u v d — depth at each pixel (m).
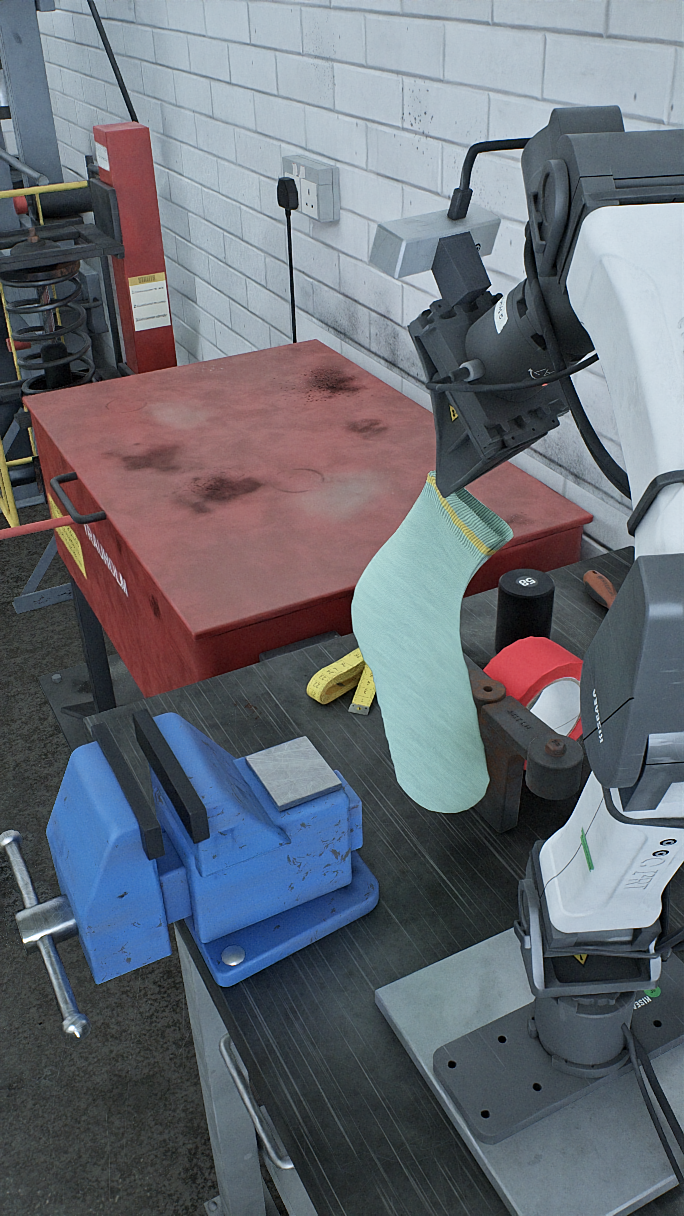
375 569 0.788
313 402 1.726
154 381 1.827
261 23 1.926
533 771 0.820
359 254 1.833
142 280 1.997
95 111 2.982
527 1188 0.654
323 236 1.936
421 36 1.497
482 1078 0.706
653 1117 0.675
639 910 0.620
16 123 2.350
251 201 2.184
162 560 1.314
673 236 0.476
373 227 1.765
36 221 2.393
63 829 0.777
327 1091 0.728
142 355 2.067
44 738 2.444
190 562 1.307
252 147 2.107
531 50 1.301
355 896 0.851
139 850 0.726
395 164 1.650
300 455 1.557
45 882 2.075
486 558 0.761
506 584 1.107
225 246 2.381
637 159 0.496
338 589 1.245
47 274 1.882
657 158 0.496
